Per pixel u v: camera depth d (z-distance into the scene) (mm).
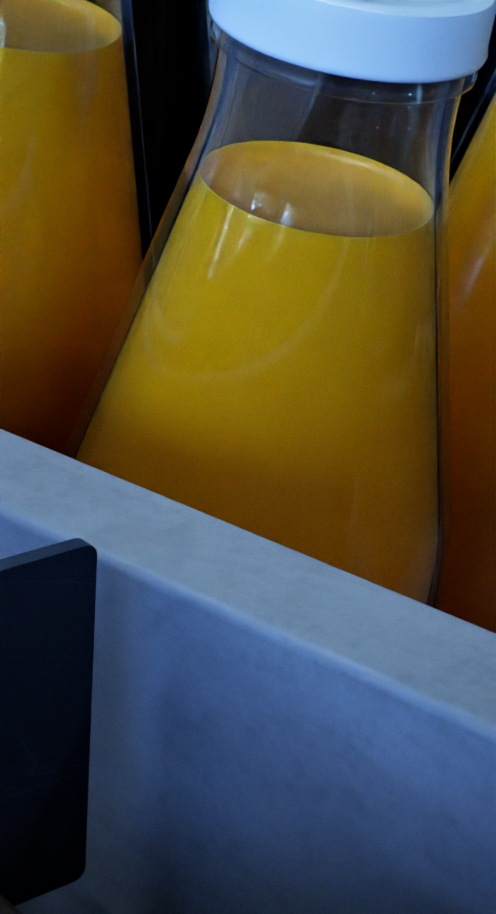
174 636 313
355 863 298
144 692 321
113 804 334
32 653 302
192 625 309
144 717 323
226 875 319
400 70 361
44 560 297
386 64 360
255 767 308
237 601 306
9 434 364
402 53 360
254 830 312
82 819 322
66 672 308
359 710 289
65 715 311
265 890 314
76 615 305
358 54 359
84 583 304
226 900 321
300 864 307
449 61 366
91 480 346
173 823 325
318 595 309
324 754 297
